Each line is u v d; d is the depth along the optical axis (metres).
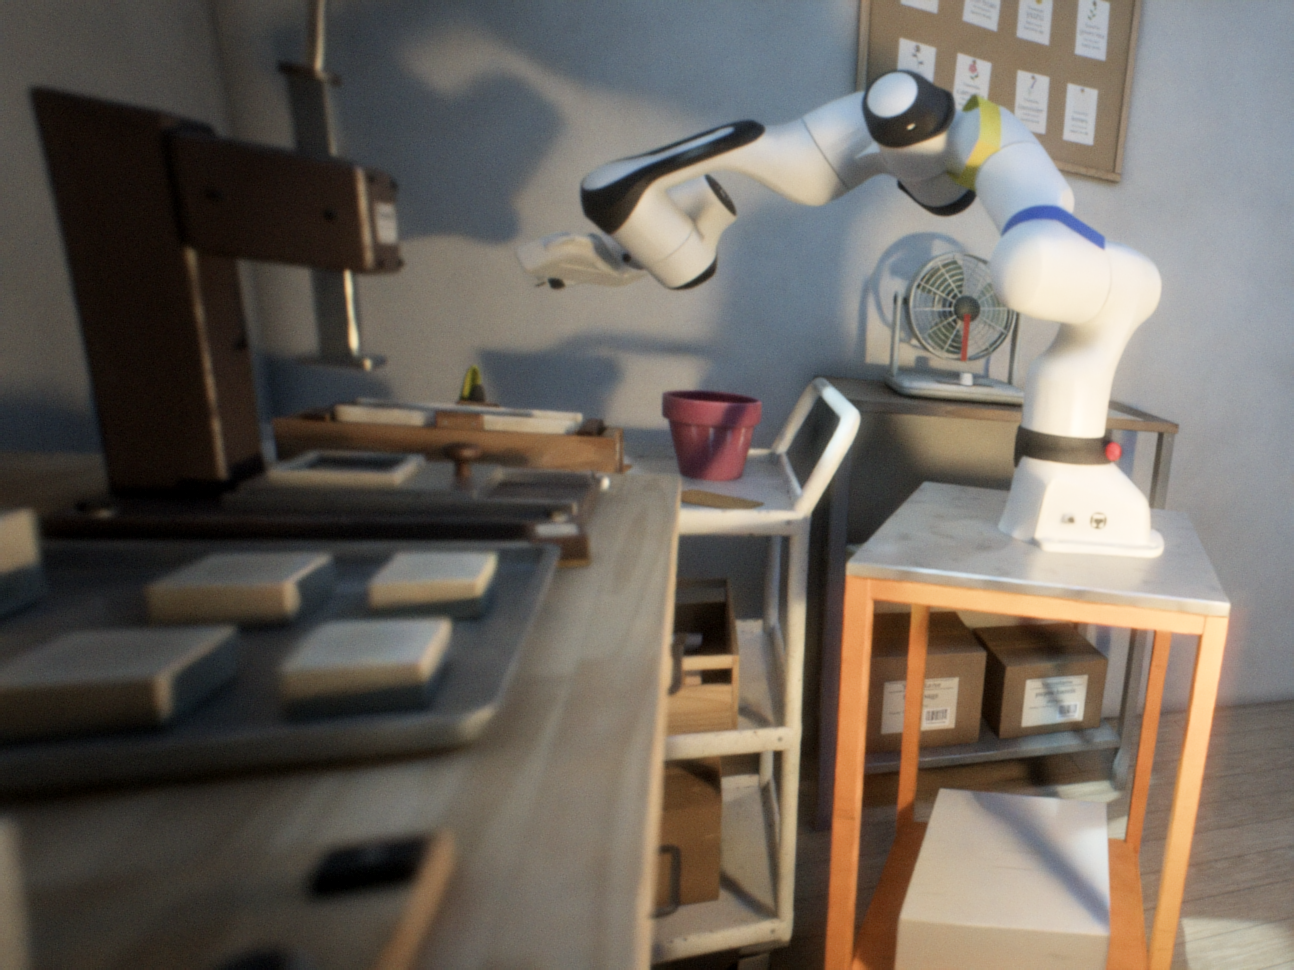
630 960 0.331
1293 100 2.271
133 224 0.654
